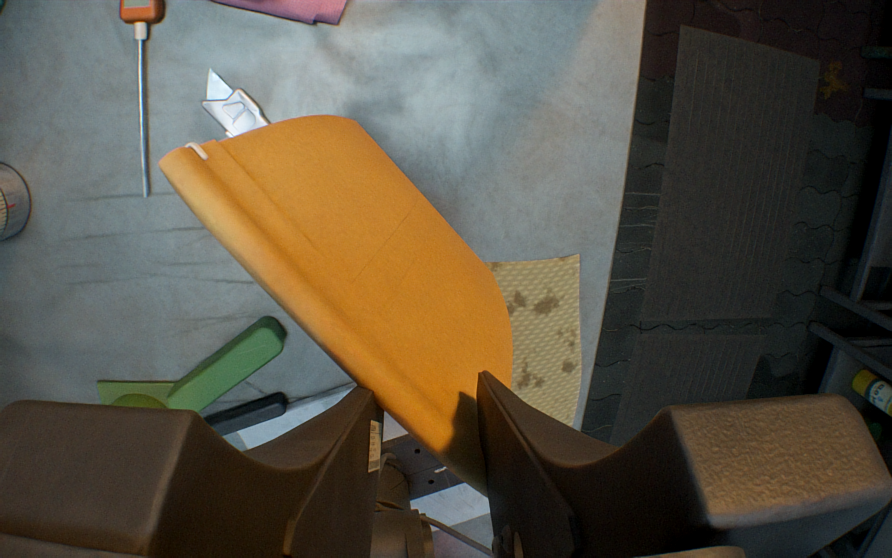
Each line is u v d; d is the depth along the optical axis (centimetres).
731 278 144.5
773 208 138.7
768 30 119.3
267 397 44.5
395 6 35.0
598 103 40.4
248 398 44.2
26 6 29.0
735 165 131.5
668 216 133.5
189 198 11.0
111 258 37.5
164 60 33.1
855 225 147.8
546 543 7.2
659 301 142.3
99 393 40.7
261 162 14.0
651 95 121.0
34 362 39.0
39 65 30.9
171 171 10.8
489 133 39.8
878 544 121.0
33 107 31.9
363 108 37.4
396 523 35.8
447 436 13.1
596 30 38.1
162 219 37.3
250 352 39.8
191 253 38.8
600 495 5.3
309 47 35.0
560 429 9.4
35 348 38.6
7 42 29.6
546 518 7.2
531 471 8.1
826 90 128.6
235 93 33.9
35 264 36.2
